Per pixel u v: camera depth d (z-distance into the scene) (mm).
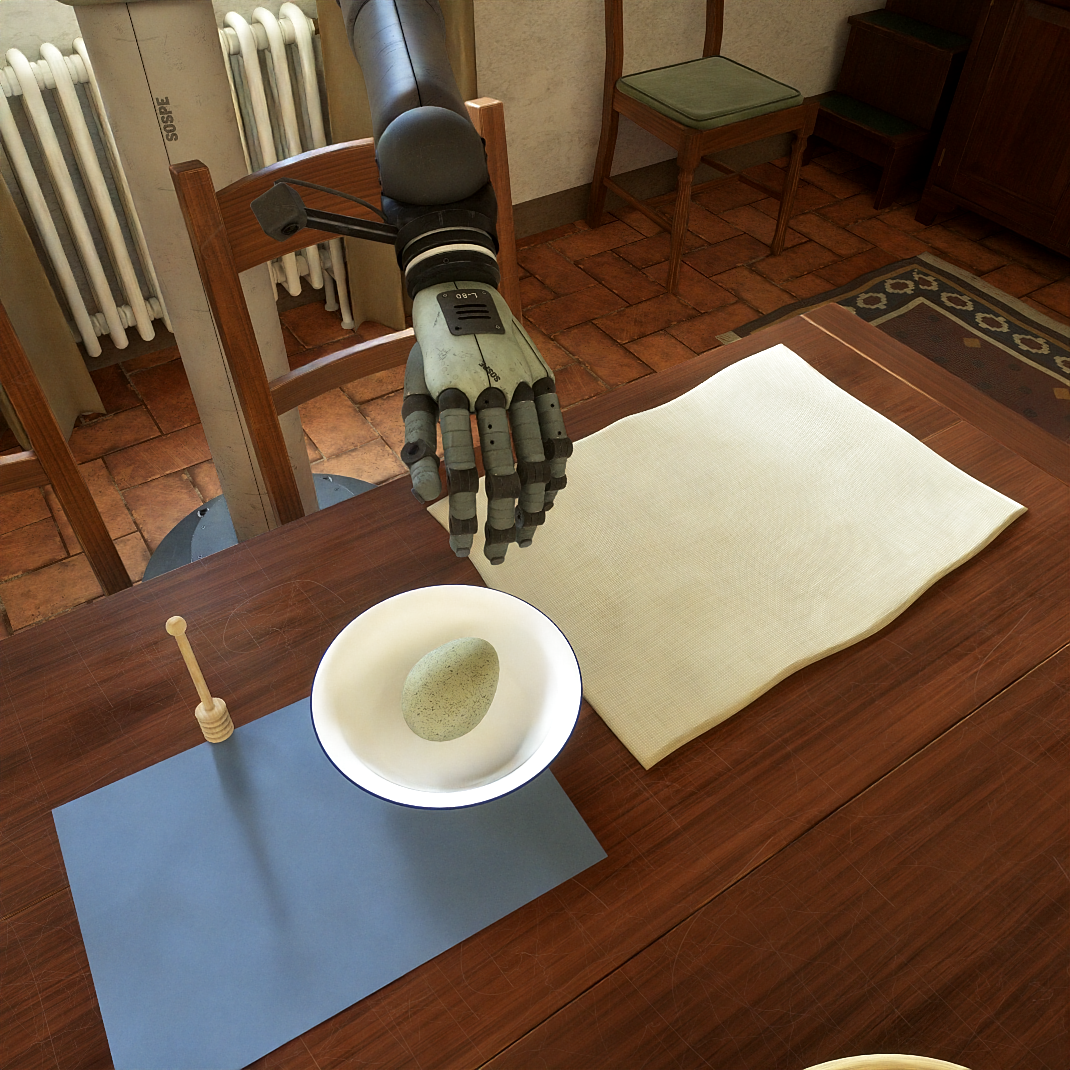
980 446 880
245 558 766
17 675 680
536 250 2691
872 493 829
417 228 561
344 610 728
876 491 831
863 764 637
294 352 2312
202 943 546
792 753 642
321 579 750
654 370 2280
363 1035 513
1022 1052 511
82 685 675
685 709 663
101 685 675
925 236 2781
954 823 607
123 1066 500
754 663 692
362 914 559
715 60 2525
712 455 863
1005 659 702
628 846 593
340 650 649
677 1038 514
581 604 732
